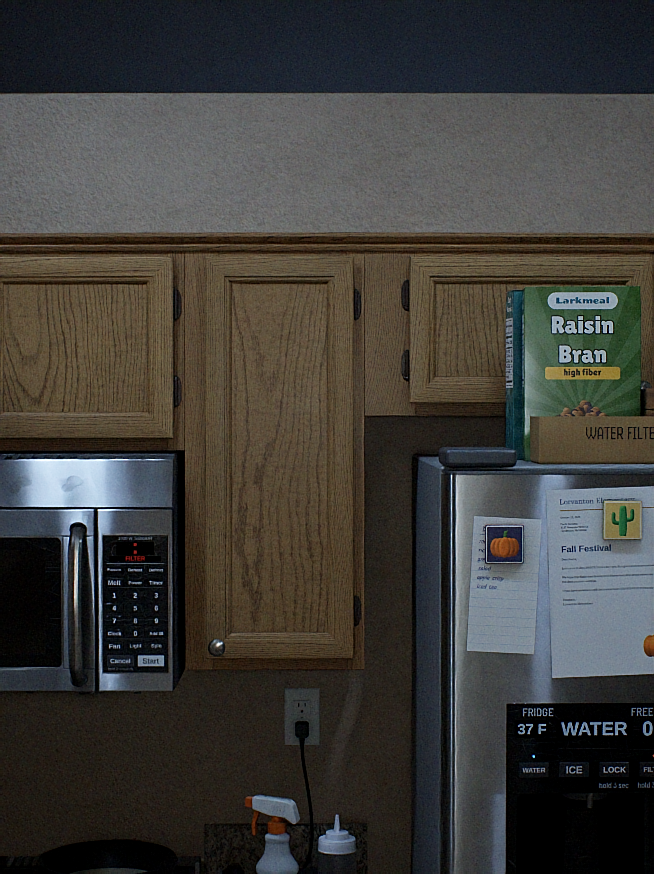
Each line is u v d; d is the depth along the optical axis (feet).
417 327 9.541
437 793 8.319
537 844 8.371
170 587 9.318
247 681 10.647
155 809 10.659
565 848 8.281
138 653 9.321
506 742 7.925
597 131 10.055
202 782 10.658
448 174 10.053
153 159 10.039
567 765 7.918
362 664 9.647
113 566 9.305
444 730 7.974
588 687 7.929
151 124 10.035
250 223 10.051
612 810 8.371
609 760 7.929
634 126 10.056
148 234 9.527
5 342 9.556
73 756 10.649
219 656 9.569
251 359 9.568
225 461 9.556
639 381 8.818
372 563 10.638
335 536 9.561
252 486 9.583
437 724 8.324
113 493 9.318
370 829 10.672
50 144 10.033
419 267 9.534
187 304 9.599
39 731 10.644
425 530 9.218
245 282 9.550
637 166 10.061
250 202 10.048
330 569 9.575
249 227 10.051
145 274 9.524
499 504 7.909
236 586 9.593
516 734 7.919
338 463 9.553
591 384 8.833
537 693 7.928
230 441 9.565
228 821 10.664
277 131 10.041
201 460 9.617
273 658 9.574
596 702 7.931
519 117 10.050
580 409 8.839
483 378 9.565
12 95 10.034
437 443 10.626
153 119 10.034
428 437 10.625
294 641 9.571
